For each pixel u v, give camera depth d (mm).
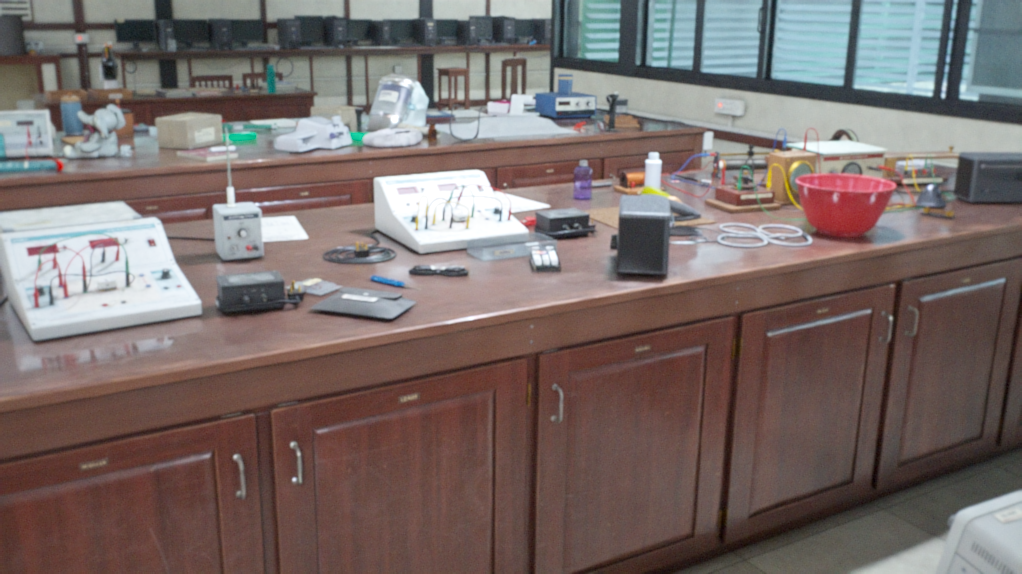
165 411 1907
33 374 1840
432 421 2213
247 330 2093
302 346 2008
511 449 2350
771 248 2834
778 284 2710
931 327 3096
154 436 1893
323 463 2097
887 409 3086
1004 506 1128
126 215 2440
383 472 2179
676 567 2854
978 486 3387
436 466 2249
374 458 2158
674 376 2569
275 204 4265
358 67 13315
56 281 2157
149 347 1987
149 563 1949
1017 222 3208
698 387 2625
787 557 2942
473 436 2282
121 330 2082
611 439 2508
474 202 2968
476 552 2370
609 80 7396
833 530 3095
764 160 3945
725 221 3163
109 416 1853
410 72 13721
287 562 2110
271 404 2018
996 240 3189
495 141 4785
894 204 3458
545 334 2337
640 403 2530
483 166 4765
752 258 2723
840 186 3137
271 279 2217
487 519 2363
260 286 2198
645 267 2521
